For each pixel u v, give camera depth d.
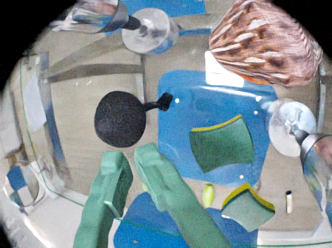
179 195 0.095
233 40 0.126
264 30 0.089
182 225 0.083
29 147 2.028
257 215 0.260
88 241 0.074
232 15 0.111
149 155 0.108
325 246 0.826
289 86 0.141
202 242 0.075
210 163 0.247
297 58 0.093
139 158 0.110
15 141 1.900
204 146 0.239
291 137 0.169
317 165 0.080
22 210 1.324
